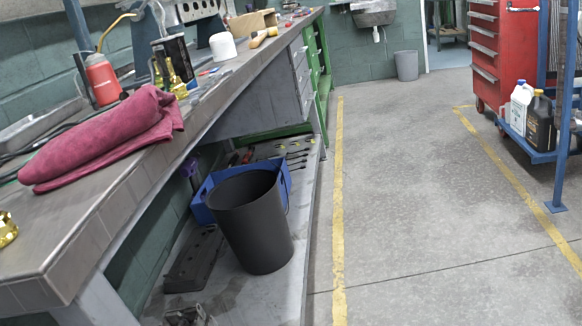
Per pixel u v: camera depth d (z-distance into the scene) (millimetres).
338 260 1550
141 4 715
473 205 1817
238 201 1270
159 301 1137
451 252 1546
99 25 1002
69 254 221
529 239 1576
